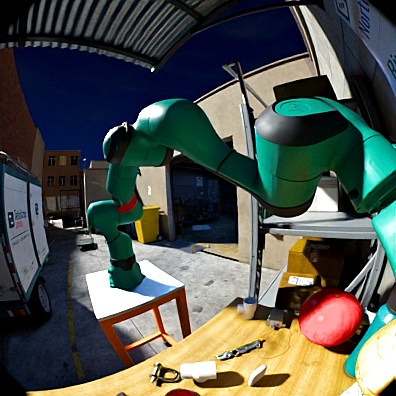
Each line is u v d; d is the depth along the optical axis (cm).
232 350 24.1
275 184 17.4
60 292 124.9
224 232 481.8
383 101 14.9
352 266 57.7
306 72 136.9
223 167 27.3
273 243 209.3
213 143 28.0
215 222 671.9
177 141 26.1
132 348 65.0
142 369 17.9
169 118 23.8
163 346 84.8
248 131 52.6
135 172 48.1
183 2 33.8
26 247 73.4
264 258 220.1
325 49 37.1
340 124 9.8
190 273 224.7
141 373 16.7
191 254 308.3
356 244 57.9
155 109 25.4
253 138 57.2
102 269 219.4
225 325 34.2
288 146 12.1
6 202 47.8
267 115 13.3
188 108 24.2
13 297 35.2
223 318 37.4
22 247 65.4
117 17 33.3
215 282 193.9
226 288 176.3
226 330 32.1
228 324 34.5
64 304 105.9
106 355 62.0
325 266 58.7
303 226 46.3
